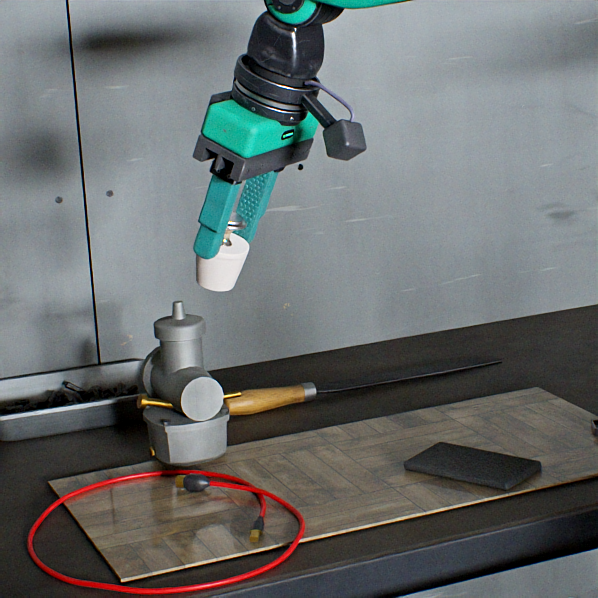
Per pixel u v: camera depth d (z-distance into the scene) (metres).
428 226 1.893
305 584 1.235
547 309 1.989
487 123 1.898
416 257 1.895
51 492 1.443
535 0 1.891
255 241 1.804
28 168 1.677
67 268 1.718
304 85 1.175
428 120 1.864
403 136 1.855
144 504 1.386
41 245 1.700
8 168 1.669
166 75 1.720
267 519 1.335
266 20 1.153
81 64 1.678
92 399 1.672
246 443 1.535
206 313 1.797
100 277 1.735
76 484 1.446
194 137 1.747
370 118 1.832
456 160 1.891
